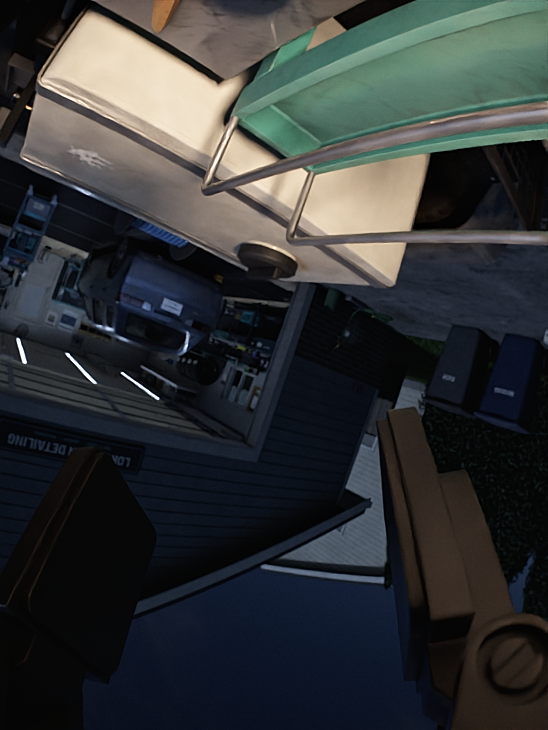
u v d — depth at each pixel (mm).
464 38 228
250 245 880
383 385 9385
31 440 3351
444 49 247
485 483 5558
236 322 9311
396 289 4045
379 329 5923
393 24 224
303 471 5534
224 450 4671
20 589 51
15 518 3364
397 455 61
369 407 6134
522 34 198
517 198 623
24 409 3280
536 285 2588
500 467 5591
